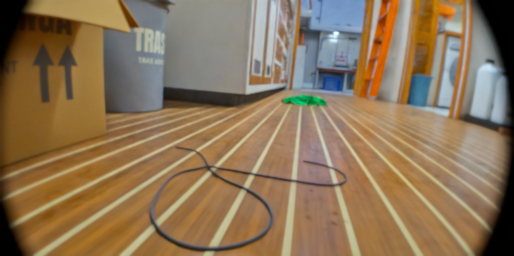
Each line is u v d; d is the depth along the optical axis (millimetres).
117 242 162
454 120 1268
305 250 173
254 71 1065
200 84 988
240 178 292
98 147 358
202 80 982
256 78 1123
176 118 641
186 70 988
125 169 289
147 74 682
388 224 211
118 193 230
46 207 187
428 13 2431
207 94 991
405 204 251
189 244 166
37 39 273
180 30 955
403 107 1882
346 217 221
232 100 971
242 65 930
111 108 656
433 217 224
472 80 1261
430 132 755
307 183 290
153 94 719
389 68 2709
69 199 206
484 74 1126
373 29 3006
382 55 2425
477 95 1194
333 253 171
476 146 592
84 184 239
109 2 343
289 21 2516
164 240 171
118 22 349
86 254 145
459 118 1330
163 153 359
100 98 410
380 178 325
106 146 367
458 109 1323
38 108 294
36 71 282
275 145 452
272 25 1425
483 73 1136
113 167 291
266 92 1820
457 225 207
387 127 776
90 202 207
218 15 907
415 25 2078
